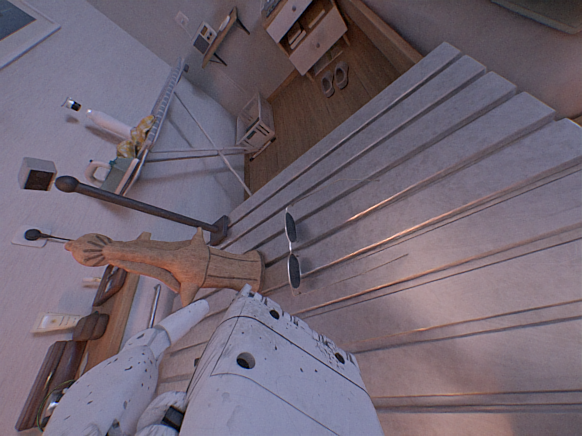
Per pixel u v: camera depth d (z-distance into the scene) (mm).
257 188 1845
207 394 54
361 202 274
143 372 76
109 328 556
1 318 666
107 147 1150
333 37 1548
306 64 1673
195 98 1953
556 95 369
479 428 148
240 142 1982
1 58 951
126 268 232
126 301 574
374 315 217
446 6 557
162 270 262
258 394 56
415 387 177
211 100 2143
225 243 474
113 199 358
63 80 1133
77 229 902
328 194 317
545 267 152
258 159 2018
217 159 1803
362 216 275
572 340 135
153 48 1763
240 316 85
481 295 170
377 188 265
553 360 137
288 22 1442
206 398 53
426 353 180
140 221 1109
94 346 597
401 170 252
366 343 224
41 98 1018
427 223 216
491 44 451
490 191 189
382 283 223
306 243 318
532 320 156
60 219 875
